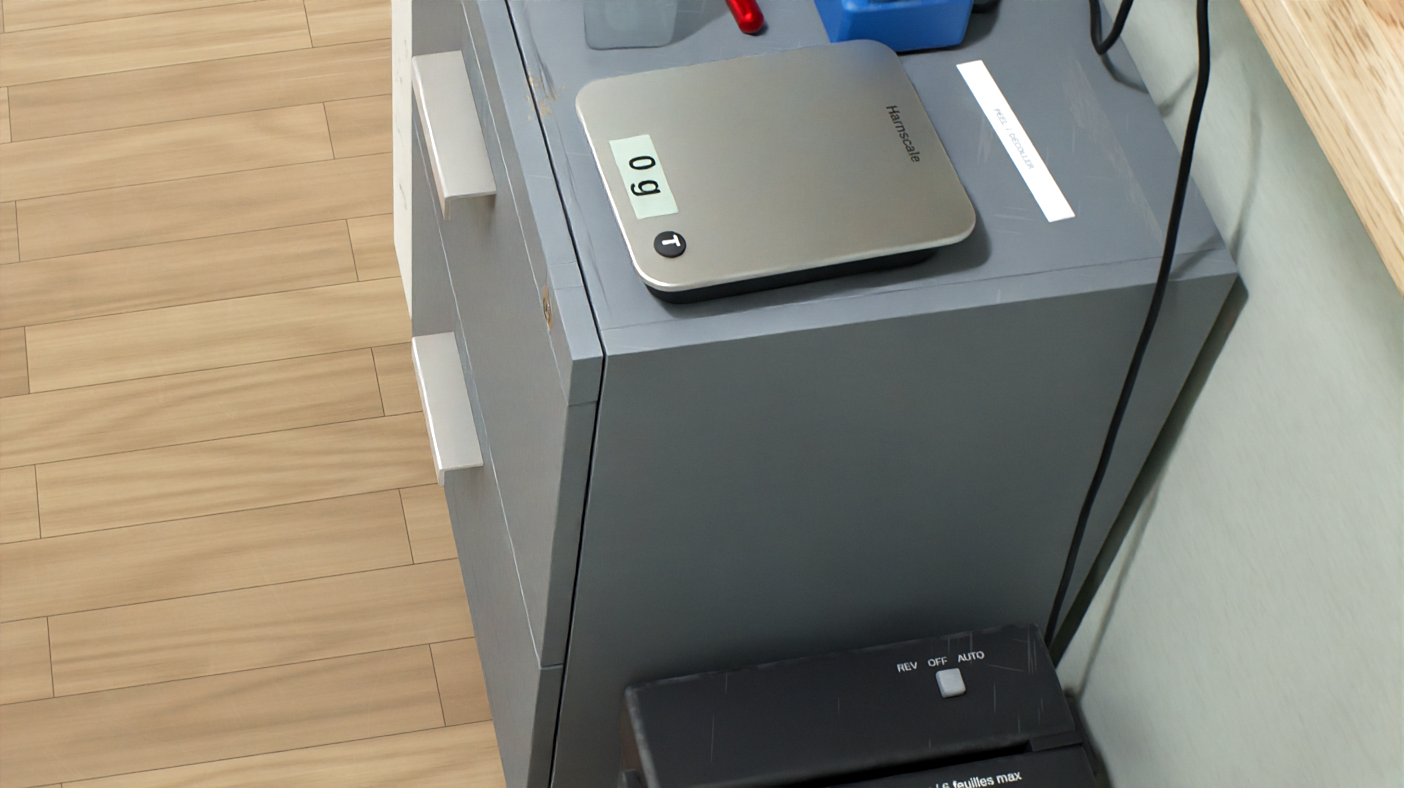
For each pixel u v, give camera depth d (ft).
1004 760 4.528
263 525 6.298
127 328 6.722
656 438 4.037
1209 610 4.358
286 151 7.153
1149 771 4.764
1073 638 5.123
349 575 6.199
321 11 7.540
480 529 5.488
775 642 4.830
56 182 7.078
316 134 7.197
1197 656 4.442
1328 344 3.729
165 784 5.816
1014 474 4.382
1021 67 4.201
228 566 6.217
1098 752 5.053
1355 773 3.820
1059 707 4.598
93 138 7.192
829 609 4.741
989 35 4.253
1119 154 4.067
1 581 6.189
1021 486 4.429
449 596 6.157
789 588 4.626
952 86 4.169
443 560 6.227
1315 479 3.842
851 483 4.299
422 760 5.857
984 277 3.888
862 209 3.810
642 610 4.595
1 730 5.910
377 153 7.146
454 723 5.922
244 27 7.495
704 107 3.955
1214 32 3.985
